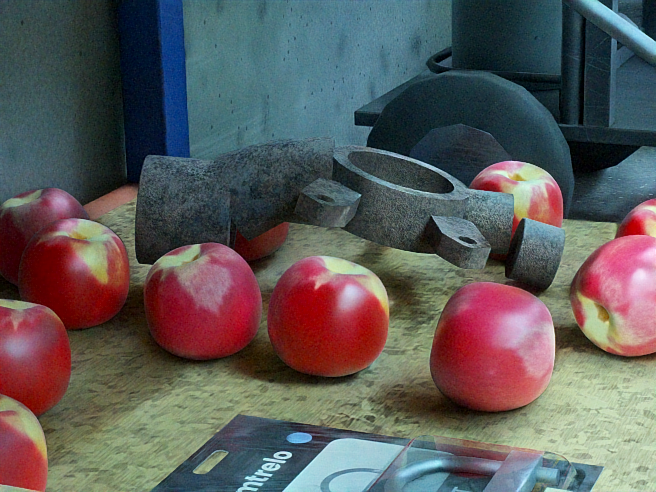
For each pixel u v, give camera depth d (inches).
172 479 31.30
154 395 35.49
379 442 32.75
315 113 69.66
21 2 47.80
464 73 57.49
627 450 32.17
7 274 41.97
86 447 32.91
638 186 71.98
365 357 35.60
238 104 62.39
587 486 30.59
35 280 38.58
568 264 43.70
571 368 36.46
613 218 67.25
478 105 57.13
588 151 73.47
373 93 76.02
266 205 40.55
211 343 36.52
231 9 61.04
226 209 40.34
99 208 50.39
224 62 60.91
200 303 36.22
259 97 64.14
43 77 49.31
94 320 39.03
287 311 35.46
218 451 32.58
